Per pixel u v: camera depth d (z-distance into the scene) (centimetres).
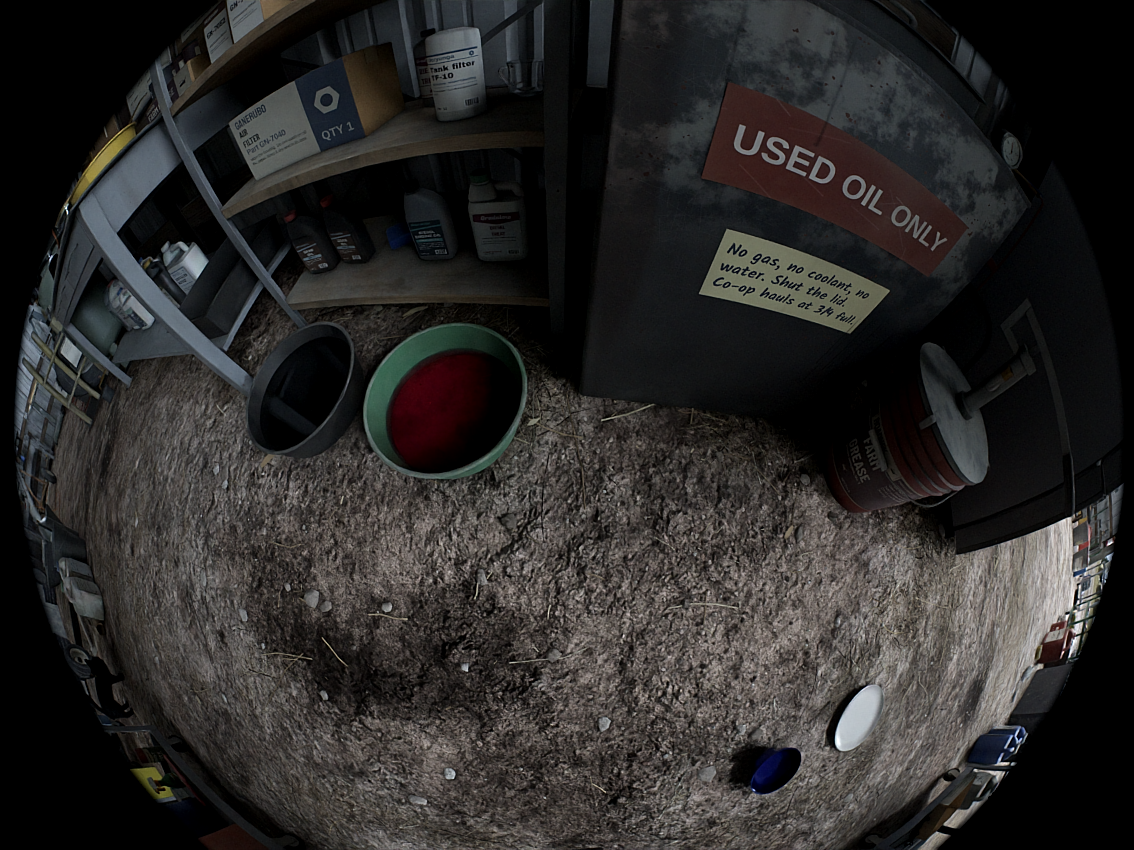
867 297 36.5
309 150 40.3
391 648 55.7
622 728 50.7
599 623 60.1
